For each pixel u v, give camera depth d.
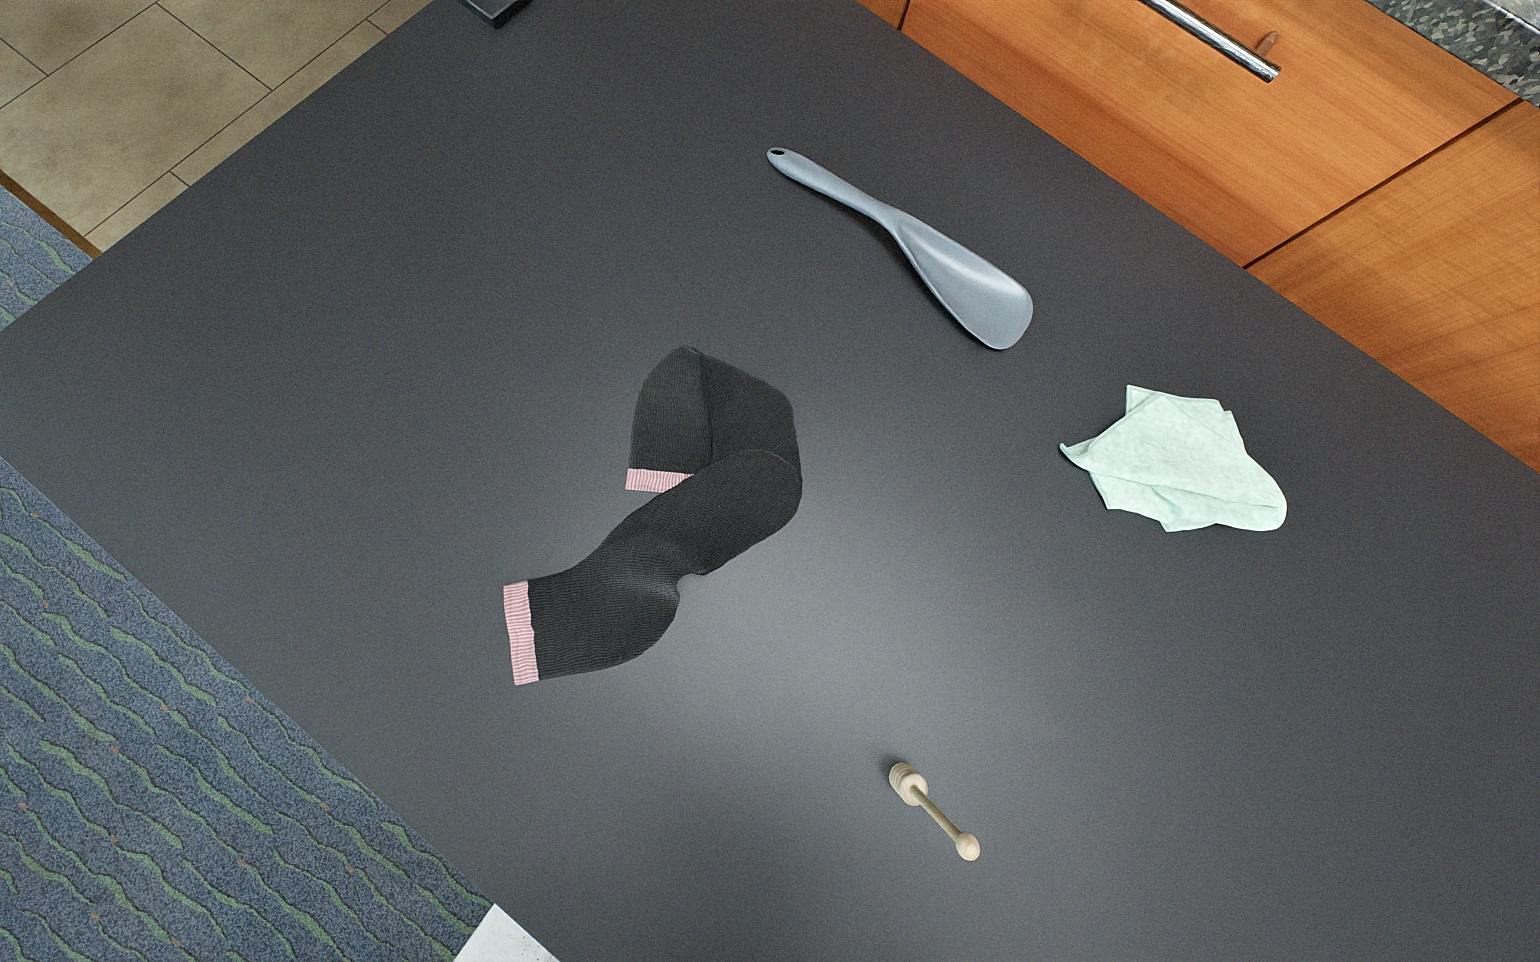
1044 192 0.512
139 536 0.380
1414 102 0.431
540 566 0.398
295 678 0.369
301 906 0.930
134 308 0.416
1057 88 0.581
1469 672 0.440
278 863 0.941
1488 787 0.421
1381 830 0.407
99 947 0.894
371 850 0.956
